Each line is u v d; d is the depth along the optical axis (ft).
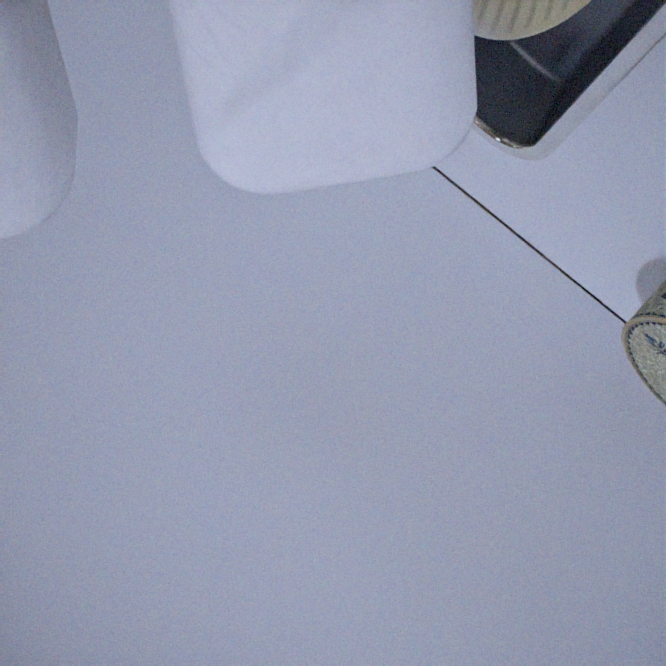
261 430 1.757
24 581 1.687
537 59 1.456
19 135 0.188
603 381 1.781
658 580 1.687
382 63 0.185
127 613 1.672
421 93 0.189
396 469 1.738
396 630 1.665
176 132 1.914
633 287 1.712
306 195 1.878
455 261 1.842
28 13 0.185
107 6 1.989
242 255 1.846
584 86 1.278
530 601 1.678
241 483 1.731
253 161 0.193
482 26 1.070
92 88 1.939
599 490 1.728
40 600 1.678
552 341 1.801
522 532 1.709
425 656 1.654
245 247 1.850
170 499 1.724
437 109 0.192
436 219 1.865
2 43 0.180
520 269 1.838
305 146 0.192
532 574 1.690
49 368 1.787
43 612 1.673
